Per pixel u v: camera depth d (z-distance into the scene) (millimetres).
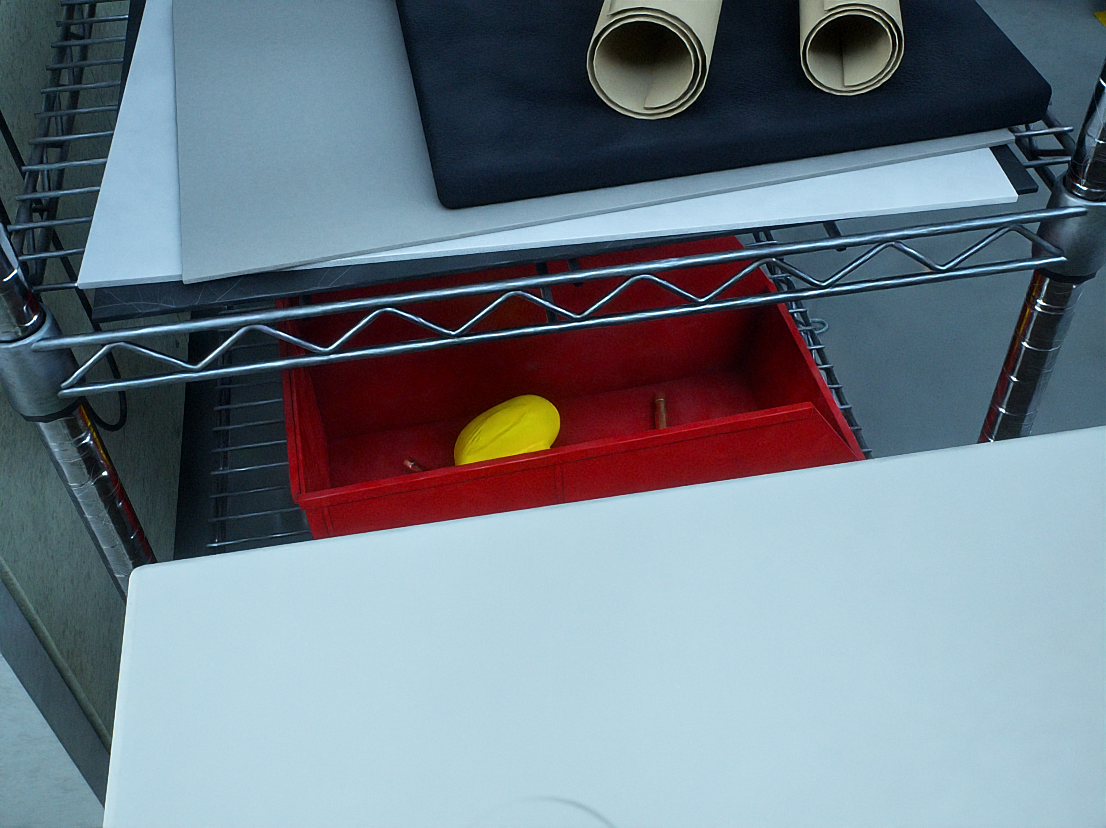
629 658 442
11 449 709
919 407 1341
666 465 783
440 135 574
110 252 561
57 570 758
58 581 757
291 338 554
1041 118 598
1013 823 396
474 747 420
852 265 577
